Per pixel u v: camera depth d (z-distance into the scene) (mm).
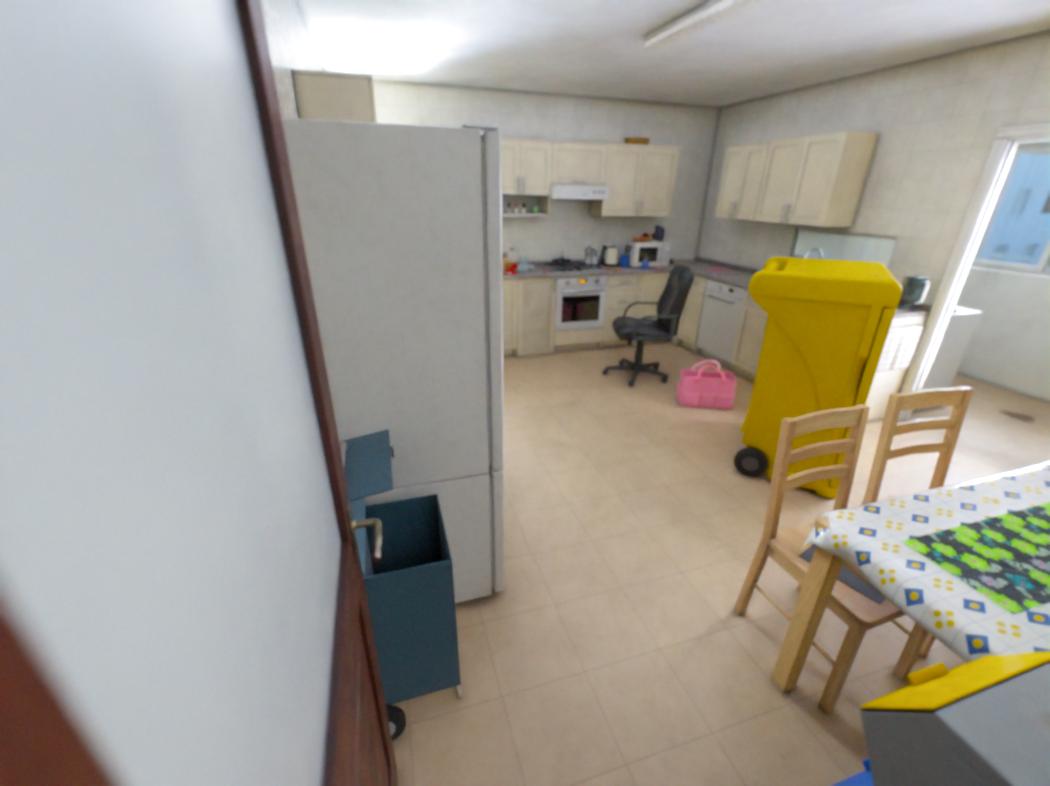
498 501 1861
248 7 594
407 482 1700
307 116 2039
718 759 1503
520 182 4624
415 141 1280
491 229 1434
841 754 1522
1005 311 4408
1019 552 1333
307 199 1257
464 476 1766
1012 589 1206
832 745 1547
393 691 1486
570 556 2331
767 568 2275
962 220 3219
